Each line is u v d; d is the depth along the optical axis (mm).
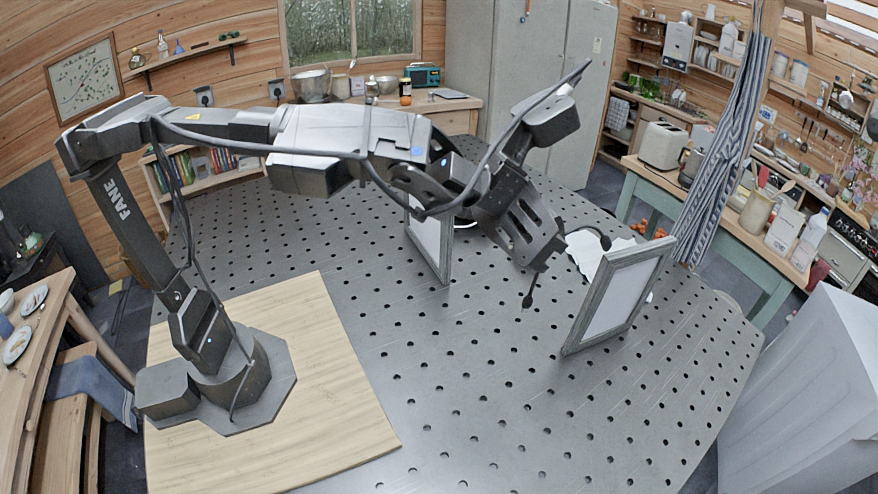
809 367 622
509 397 485
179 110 219
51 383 696
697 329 568
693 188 898
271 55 1682
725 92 2288
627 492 340
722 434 1025
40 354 546
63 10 720
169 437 365
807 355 652
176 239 802
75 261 1519
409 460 405
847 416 366
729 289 1870
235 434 395
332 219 875
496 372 523
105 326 1478
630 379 494
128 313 1610
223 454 366
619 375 503
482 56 1845
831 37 983
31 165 1032
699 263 986
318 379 490
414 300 651
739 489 721
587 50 1985
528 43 1764
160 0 1094
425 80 2166
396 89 2176
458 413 475
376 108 234
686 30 2270
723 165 731
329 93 1726
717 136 753
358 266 727
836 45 972
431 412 467
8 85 681
